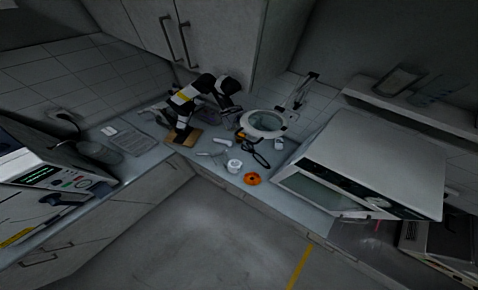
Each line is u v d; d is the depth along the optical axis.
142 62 1.037
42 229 0.729
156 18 0.538
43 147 0.639
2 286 0.749
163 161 1.012
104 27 0.753
